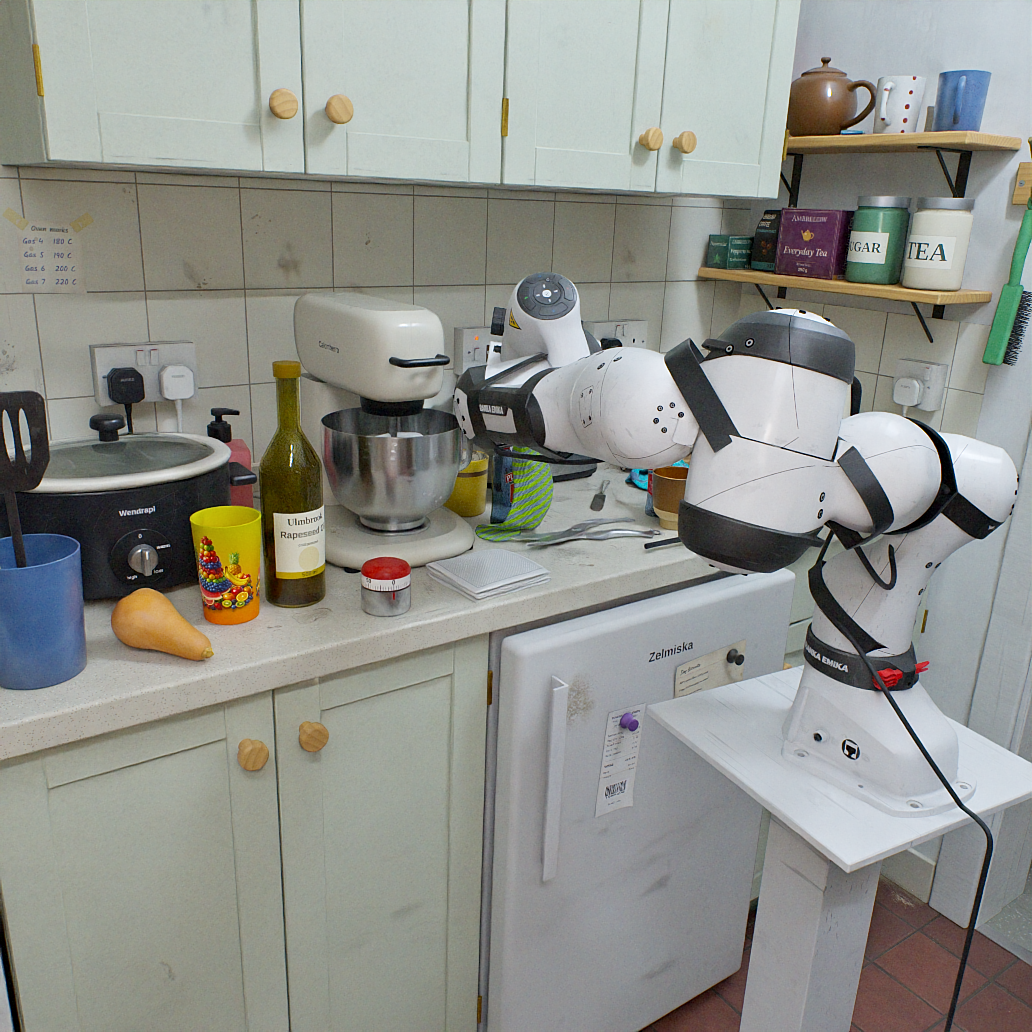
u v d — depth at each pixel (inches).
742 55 61.71
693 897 63.19
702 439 30.23
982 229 67.60
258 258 60.10
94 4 40.29
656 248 78.89
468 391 41.78
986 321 68.39
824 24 75.38
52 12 39.28
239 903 44.99
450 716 49.63
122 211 54.81
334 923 49.08
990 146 62.64
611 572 52.56
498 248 70.08
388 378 48.91
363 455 49.37
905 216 68.21
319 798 45.92
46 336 54.37
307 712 44.12
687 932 63.98
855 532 34.39
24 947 39.33
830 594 41.72
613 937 59.23
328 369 52.82
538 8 52.02
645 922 60.78
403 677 46.81
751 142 64.33
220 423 54.85
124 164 42.49
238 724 42.19
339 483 51.01
